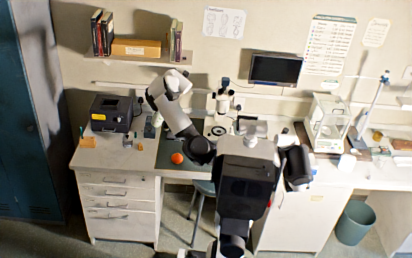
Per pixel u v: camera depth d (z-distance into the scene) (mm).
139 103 2465
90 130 2250
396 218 2562
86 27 2123
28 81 1846
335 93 2393
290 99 2403
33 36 1850
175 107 1377
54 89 2216
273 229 2338
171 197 2962
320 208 2202
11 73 1796
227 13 2062
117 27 2123
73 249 2465
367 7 2020
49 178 2279
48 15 2019
